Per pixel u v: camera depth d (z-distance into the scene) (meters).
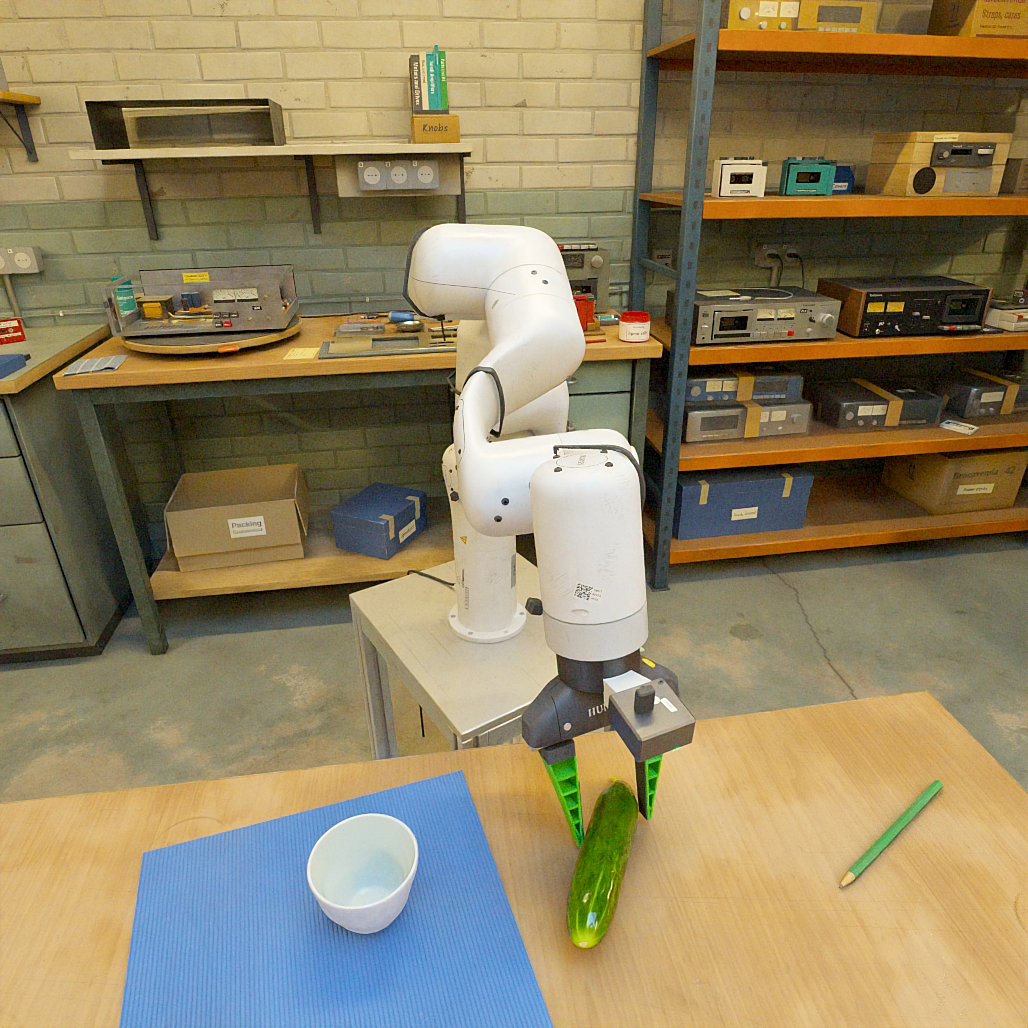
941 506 2.500
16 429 1.718
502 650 1.082
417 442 2.532
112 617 2.171
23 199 2.012
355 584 2.410
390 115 2.066
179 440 2.398
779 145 2.272
